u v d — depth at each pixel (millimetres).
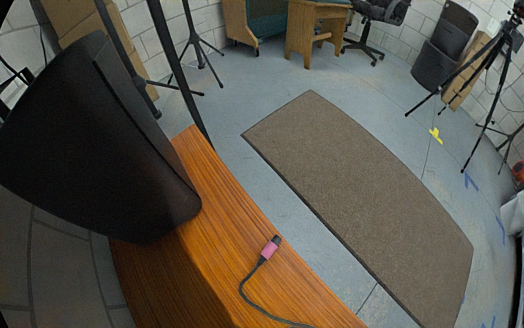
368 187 648
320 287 317
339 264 508
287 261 351
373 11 866
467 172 674
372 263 492
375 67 1278
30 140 54
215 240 374
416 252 486
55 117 72
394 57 1542
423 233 521
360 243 534
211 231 385
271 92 982
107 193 178
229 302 303
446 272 411
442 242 484
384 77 1185
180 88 428
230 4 992
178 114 910
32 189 70
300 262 349
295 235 568
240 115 877
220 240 375
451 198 594
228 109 907
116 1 502
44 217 164
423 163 715
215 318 281
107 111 123
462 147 794
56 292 112
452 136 849
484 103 823
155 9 231
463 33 558
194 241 371
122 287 286
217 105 930
